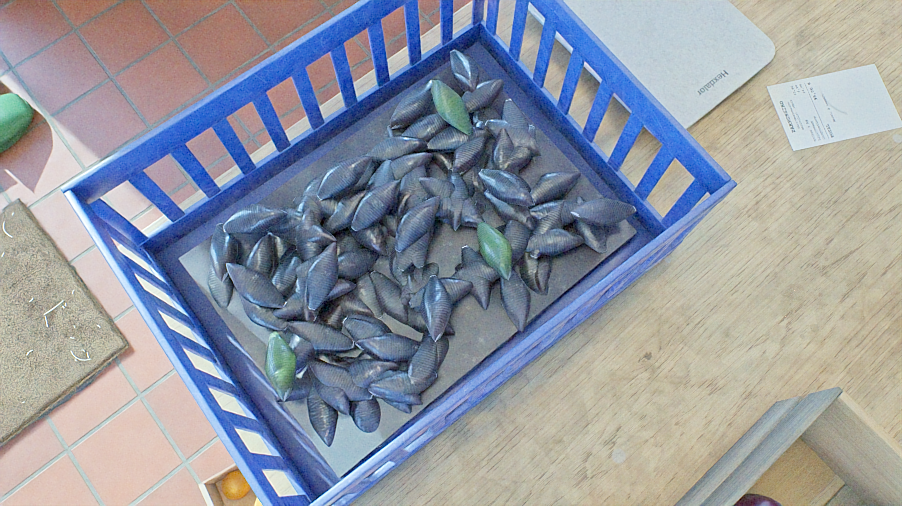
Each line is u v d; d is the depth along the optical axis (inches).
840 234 27.64
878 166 28.51
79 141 61.79
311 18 65.61
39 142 61.75
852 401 21.06
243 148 25.19
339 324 25.21
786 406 23.76
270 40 64.89
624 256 27.11
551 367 26.06
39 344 56.04
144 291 21.05
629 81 22.17
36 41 64.83
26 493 53.00
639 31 29.59
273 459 22.29
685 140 21.55
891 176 28.38
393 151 26.52
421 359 24.19
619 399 25.71
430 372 24.07
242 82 22.13
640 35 29.53
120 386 55.40
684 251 27.42
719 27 29.65
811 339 26.38
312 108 25.97
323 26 22.67
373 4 23.23
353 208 25.66
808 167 28.50
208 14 65.73
